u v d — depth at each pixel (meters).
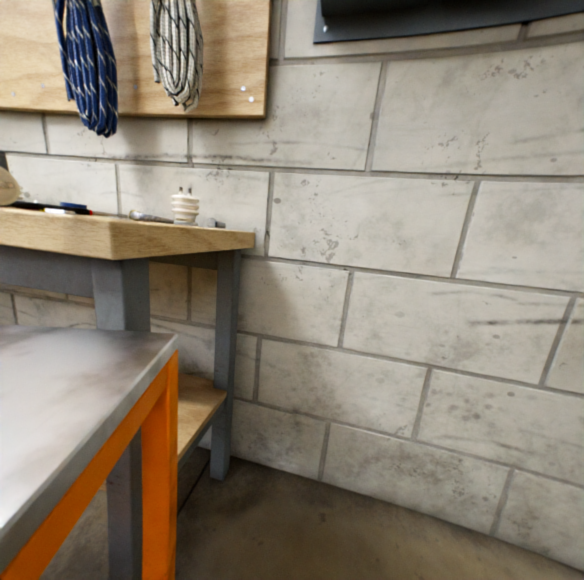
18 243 0.268
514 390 0.599
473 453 0.651
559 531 0.644
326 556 0.605
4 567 0.091
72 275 0.323
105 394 0.153
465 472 0.665
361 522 0.682
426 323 0.612
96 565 0.562
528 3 0.466
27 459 0.111
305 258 0.645
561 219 0.516
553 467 0.616
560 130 0.490
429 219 0.565
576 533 0.636
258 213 0.648
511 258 0.547
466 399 0.627
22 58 0.680
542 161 0.504
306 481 0.775
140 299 0.327
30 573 0.103
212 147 0.640
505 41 0.484
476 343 0.596
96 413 0.138
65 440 0.121
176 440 0.270
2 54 0.690
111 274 0.297
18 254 0.335
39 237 0.261
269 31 0.550
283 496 0.725
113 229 0.243
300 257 0.647
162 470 0.253
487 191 0.532
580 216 0.509
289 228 0.638
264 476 0.778
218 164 0.648
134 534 0.388
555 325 0.555
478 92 0.504
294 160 0.603
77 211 0.515
